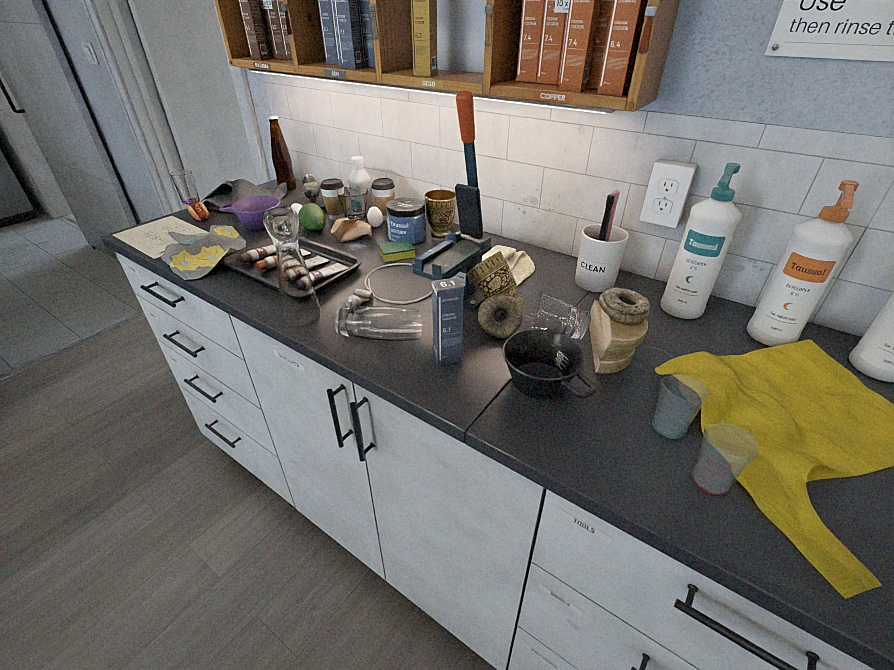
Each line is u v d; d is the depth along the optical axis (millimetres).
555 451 656
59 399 2057
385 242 1211
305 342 866
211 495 1655
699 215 810
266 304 974
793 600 493
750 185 850
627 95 806
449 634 1290
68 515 1596
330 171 1506
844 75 715
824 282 756
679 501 590
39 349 2350
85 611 1347
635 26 741
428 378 783
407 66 1111
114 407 2014
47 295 2776
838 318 871
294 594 1380
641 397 742
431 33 961
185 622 1321
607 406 726
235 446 1557
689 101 849
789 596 497
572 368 752
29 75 2452
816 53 718
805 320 804
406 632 1295
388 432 865
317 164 1527
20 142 3414
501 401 737
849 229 797
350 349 848
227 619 1326
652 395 745
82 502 1637
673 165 876
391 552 1170
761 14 736
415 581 1170
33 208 3668
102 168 2486
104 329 2486
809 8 699
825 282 757
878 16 663
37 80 2422
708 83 819
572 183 1047
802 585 506
